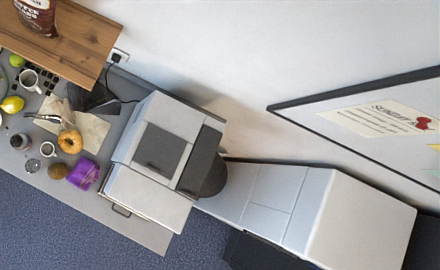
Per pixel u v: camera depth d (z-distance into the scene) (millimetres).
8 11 933
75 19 929
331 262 1028
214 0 626
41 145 1248
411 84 556
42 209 2132
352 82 653
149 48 990
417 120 630
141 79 1296
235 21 655
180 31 801
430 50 487
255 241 1822
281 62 711
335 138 906
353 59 589
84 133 1309
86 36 919
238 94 984
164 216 930
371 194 1068
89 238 2098
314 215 1073
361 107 694
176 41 861
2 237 2097
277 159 1433
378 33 506
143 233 1241
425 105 589
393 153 821
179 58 951
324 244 1038
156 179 950
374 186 1151
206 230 2109
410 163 826
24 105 1335
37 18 779
